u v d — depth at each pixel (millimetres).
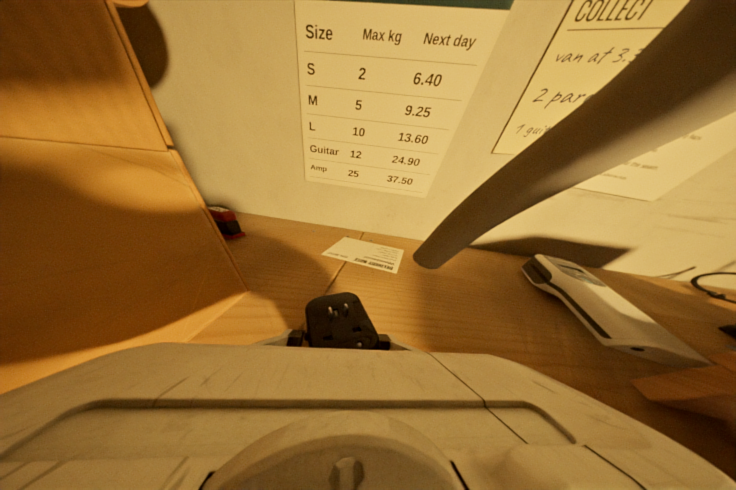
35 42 55
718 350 199
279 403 50
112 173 81
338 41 246
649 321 163
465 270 309
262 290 205
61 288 75
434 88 260
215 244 142
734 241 322
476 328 188
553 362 161
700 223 313
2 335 65
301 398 52
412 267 297
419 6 215
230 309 175
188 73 304
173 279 118
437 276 279
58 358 79
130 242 93
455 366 79
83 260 79
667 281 365
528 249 409
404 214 408
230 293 172
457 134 292
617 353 179
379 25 230
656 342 140
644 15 192
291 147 355
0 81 53
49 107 61
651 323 160
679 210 306
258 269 242
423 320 190
